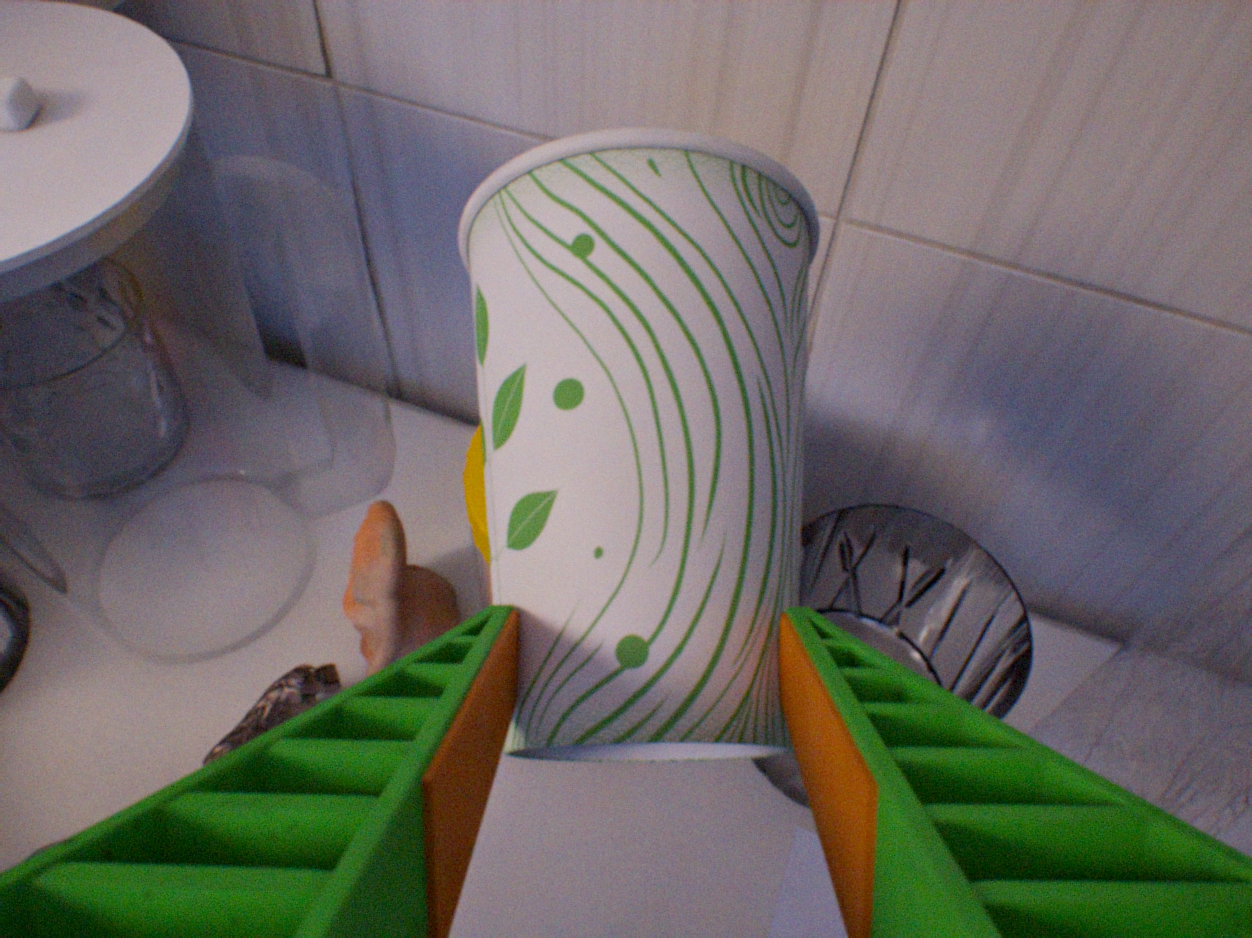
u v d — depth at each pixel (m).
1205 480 0.358
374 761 0.105
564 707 0.156
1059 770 0.100
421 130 0.369
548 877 0.349
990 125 0.286
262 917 0.078
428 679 0.132
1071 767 0.099
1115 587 0.423
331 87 0.369
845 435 0.413
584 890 0.347
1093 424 0.358
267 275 0.478
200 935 0.078
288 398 0.478
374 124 0.376
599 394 0.167
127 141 0.239
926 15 0.268
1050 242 0.308
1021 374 0.353
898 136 0.299
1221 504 0.364
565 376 0.170
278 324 0.508
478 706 0.127
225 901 0.078
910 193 0.313
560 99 0.335
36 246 0.216
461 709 0.119
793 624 0.156
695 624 0.157
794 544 0.176
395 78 0.354
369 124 0.376
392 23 0.336
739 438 0.169
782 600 0.169
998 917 0.076
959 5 0.263
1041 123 0.280
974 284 0.330
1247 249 0.285
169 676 0.388
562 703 0.156
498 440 0.180
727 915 0.344
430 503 0.444
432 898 0.102
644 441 0.164
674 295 0.171
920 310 0.347
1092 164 0.283
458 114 0.358
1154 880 0.088
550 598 0.162
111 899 0.078
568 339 0.172
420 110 0.362
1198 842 0.084
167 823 0.092
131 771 0.365
